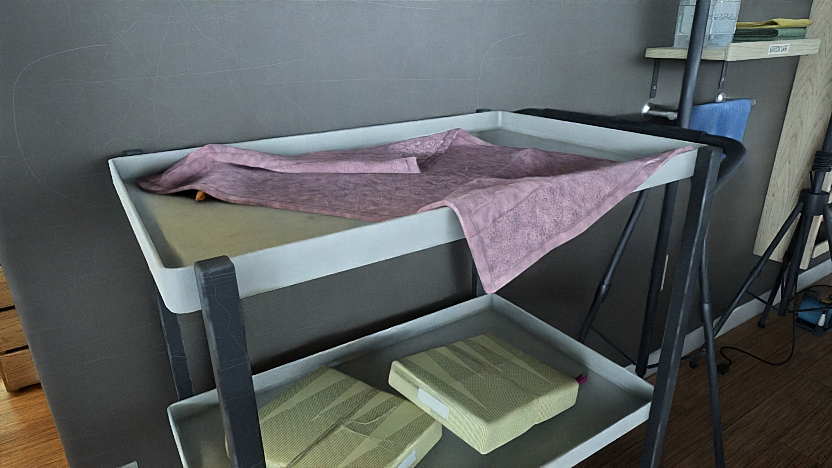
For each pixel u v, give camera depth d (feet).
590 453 2.294
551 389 2.445
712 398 3.567
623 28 3.701
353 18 2.610
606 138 2.500
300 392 2.516
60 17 1.986
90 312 2.356
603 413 2.549
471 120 2.984
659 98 4.173
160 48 2.196
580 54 3.547
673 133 2.403
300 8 2.456
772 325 6.276
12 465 4.432
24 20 1.932
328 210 1.683
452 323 3.351
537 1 3.210
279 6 2.403
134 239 2.364
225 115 2.417
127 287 2.410
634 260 4.688
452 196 1.494
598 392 2.696
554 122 2.748
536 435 2.419
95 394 2.476
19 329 5.175
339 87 2.679
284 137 2.421
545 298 4.146
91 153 2.174
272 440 2.224
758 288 6.403
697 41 3.145
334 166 2.085
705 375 5.405
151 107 2.243
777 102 5.252
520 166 2.004
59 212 2.175
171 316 2.396
